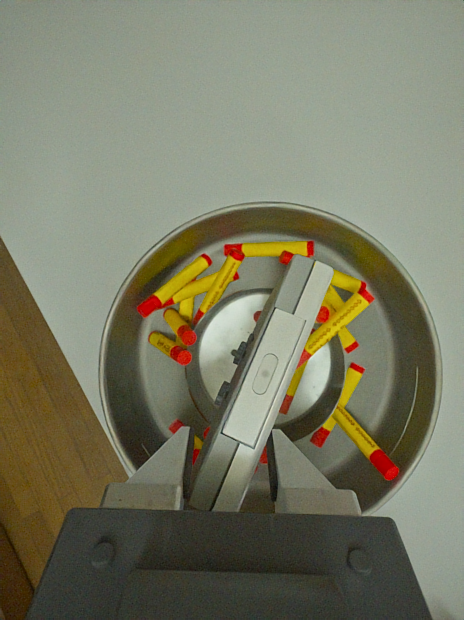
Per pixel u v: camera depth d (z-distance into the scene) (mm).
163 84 402
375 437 364
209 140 397
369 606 103
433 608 370
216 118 397
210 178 396
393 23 385
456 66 379
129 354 364
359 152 385
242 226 353
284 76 392
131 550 113
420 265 378
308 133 389
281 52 393
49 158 409
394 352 373
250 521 122
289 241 387
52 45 412
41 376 1159
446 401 373
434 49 381
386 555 114
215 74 398
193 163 398
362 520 123
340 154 386
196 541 116
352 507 138
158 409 394
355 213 384
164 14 403
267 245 369
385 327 377
